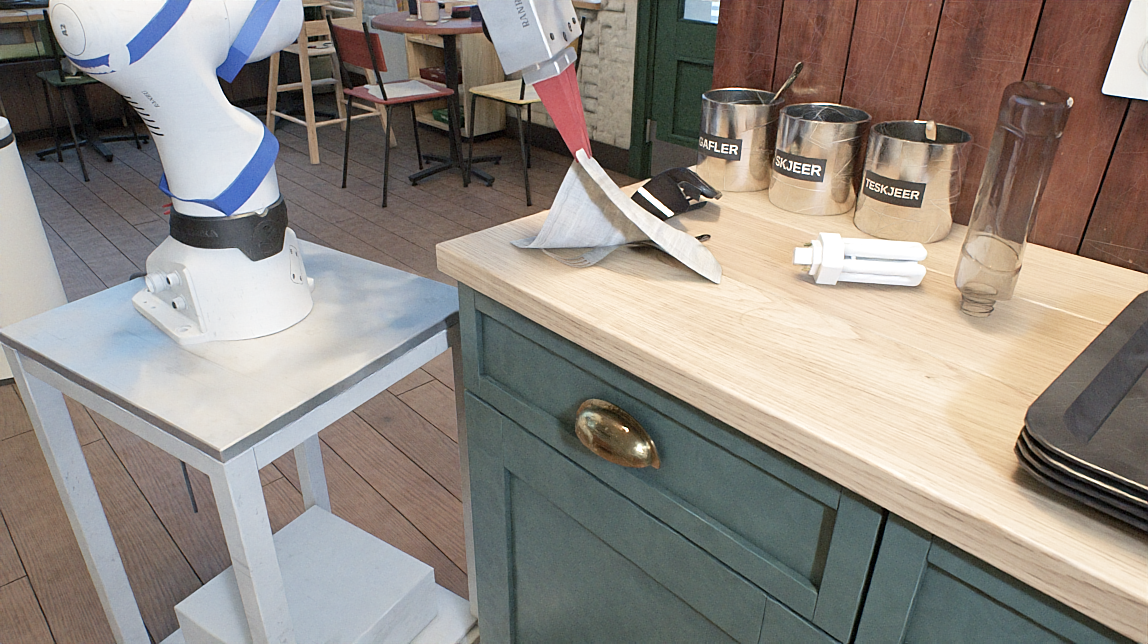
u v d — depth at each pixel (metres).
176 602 1.530
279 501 1.792
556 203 0.753
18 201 2.115
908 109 0.877
